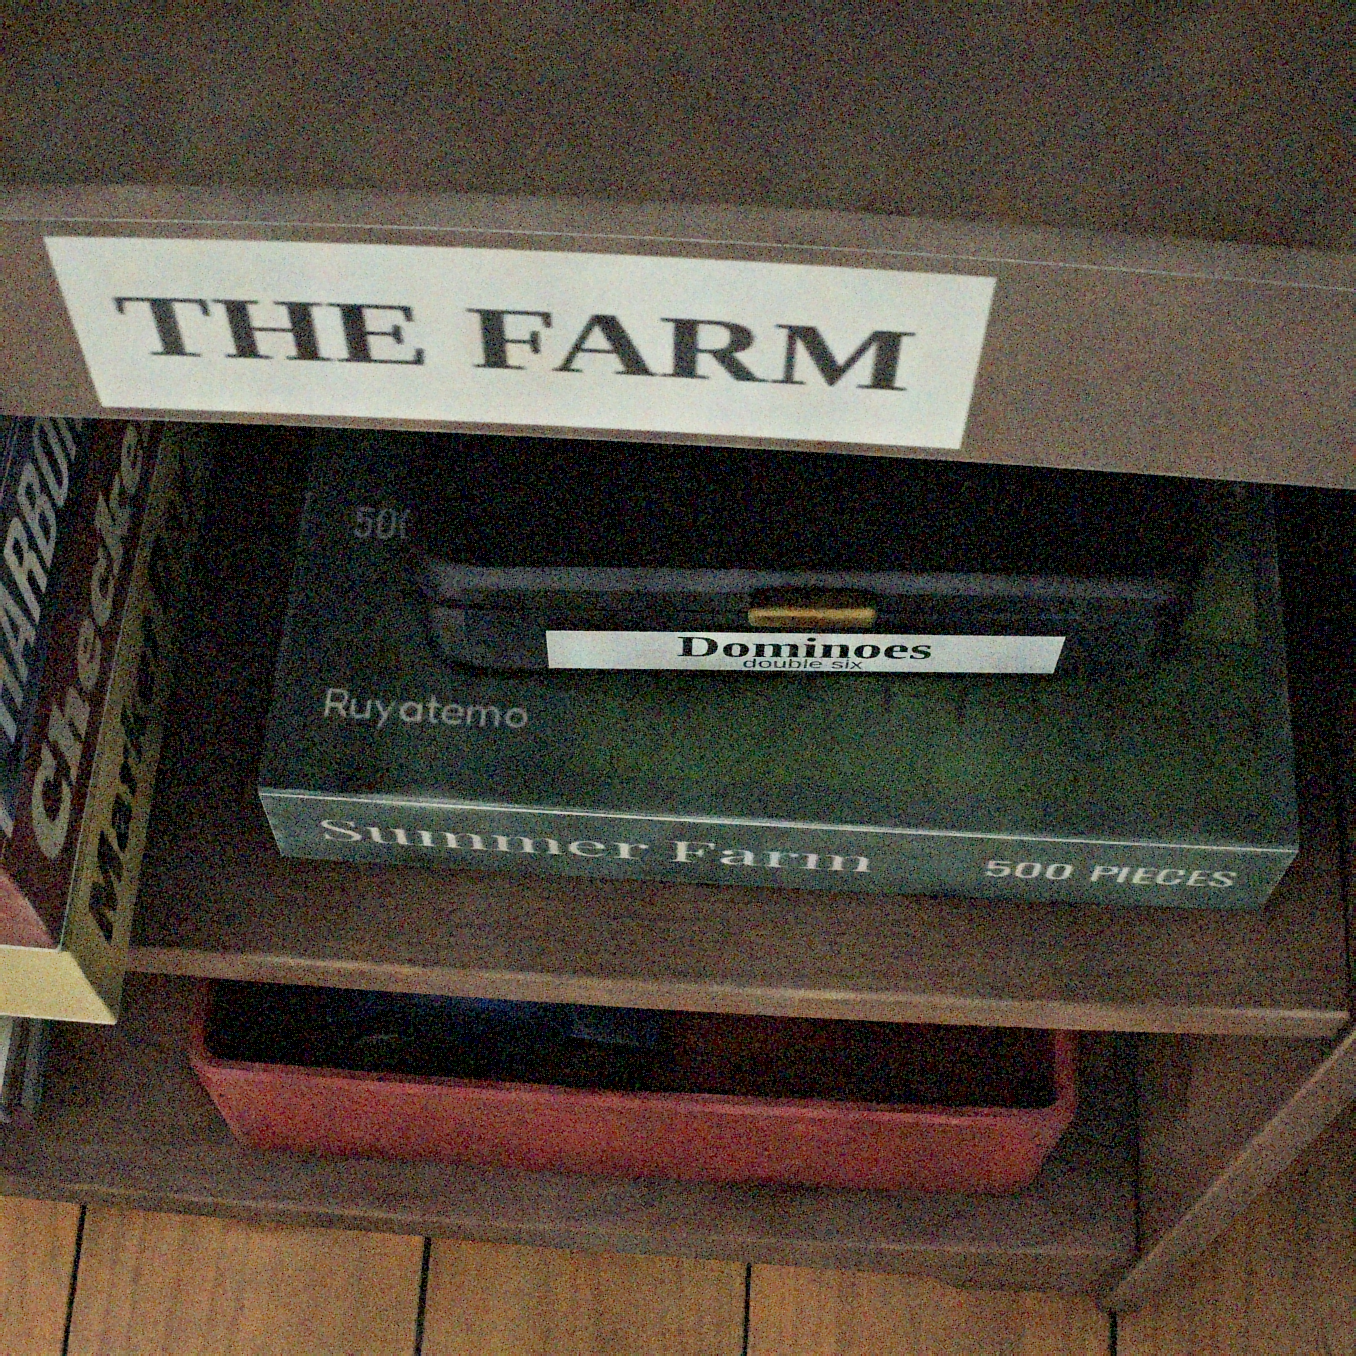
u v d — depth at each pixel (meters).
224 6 0.280
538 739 0.545
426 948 0.571
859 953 0.573
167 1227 0.902
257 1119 0.786
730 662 0.542
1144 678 0.557
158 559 0.574
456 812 0.542
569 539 0.513
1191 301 0.269
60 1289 0.887
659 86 0.274
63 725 0.490
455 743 0.544
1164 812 0.539
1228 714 0.552
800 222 0.264
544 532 0.514
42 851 0.478
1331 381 0.282
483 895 0.578
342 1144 0.809
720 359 0.286
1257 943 0.576
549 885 0.580
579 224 0.265
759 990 0.568
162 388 0.298
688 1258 0.903
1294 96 0.277
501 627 0.527
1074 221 0.265
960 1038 0.849
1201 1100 0.737
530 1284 0.896
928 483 0.523
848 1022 0.851
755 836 0.545
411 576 0.566
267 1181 0.823
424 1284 0.897
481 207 0.264
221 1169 0.824
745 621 0.525
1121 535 0.518
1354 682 0.589
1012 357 0.282
